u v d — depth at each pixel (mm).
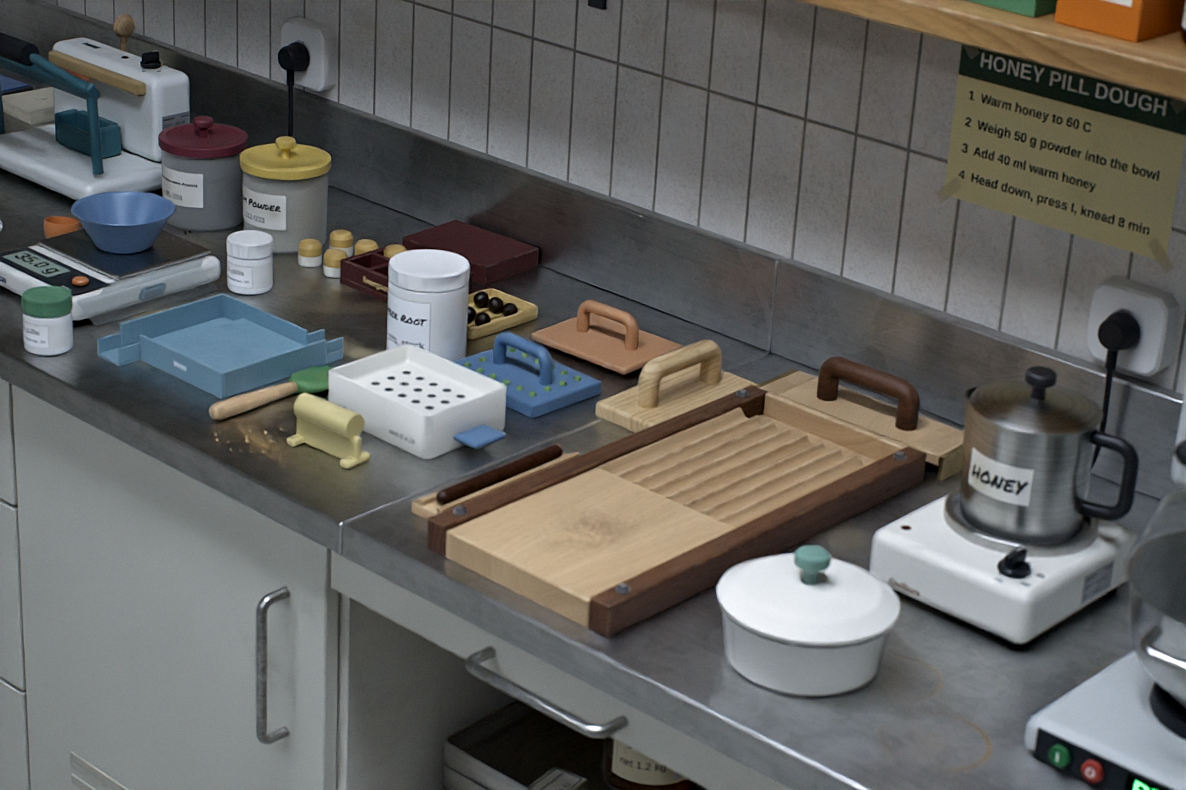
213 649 2415
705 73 2604
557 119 2780
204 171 2916
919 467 2315
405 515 2202
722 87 2593
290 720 2353
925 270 2468
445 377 2428
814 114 2515
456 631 2136
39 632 2647
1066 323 2365
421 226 2943
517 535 2115
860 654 1926
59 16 3383
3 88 3344
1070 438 2030
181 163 2912
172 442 2333
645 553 2096
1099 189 2297
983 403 2061
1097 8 2043
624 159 2722
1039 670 1997
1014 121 2343
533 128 2811
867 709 1923
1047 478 2041
